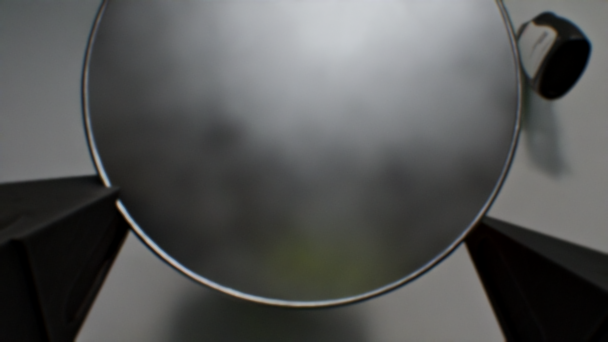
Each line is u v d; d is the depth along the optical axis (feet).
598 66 1.107
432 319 0.649
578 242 0.755
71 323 0.217
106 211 0.244
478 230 0.317
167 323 0.621
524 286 0.254
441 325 0.644
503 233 0.283
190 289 0.656
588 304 0.204
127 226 0.287
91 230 0.226
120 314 0.625
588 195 0.825
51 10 1.117
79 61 0.991
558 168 0.866
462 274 0.700
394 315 0.649
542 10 1.277
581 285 0.210
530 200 0.809
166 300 0.642
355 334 0.627
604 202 0.817
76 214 0.206
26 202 0.205
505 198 0.808
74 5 1.139
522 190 0.823
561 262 0.231
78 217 0.209
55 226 0.187
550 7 1.292
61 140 0.833
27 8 1.117
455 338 0.632
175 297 0.646
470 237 0.328
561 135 0.930
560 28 0.848
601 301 0.196
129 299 0.640
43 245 0.179
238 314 0.635
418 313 0.653
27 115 0.870
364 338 0.624
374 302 0.660
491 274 0.296
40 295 0.181
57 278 0.195
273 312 0.641
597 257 0.253
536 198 0.813
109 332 0.608
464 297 0.675
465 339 0.632
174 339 0.607
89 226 0.223
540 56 0.860
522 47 1.009
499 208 0.792
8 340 0.166
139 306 0.634
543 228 0.769
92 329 0.609
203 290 0.656
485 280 0.298
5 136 0.830
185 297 0.647
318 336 0.622
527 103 0.993
